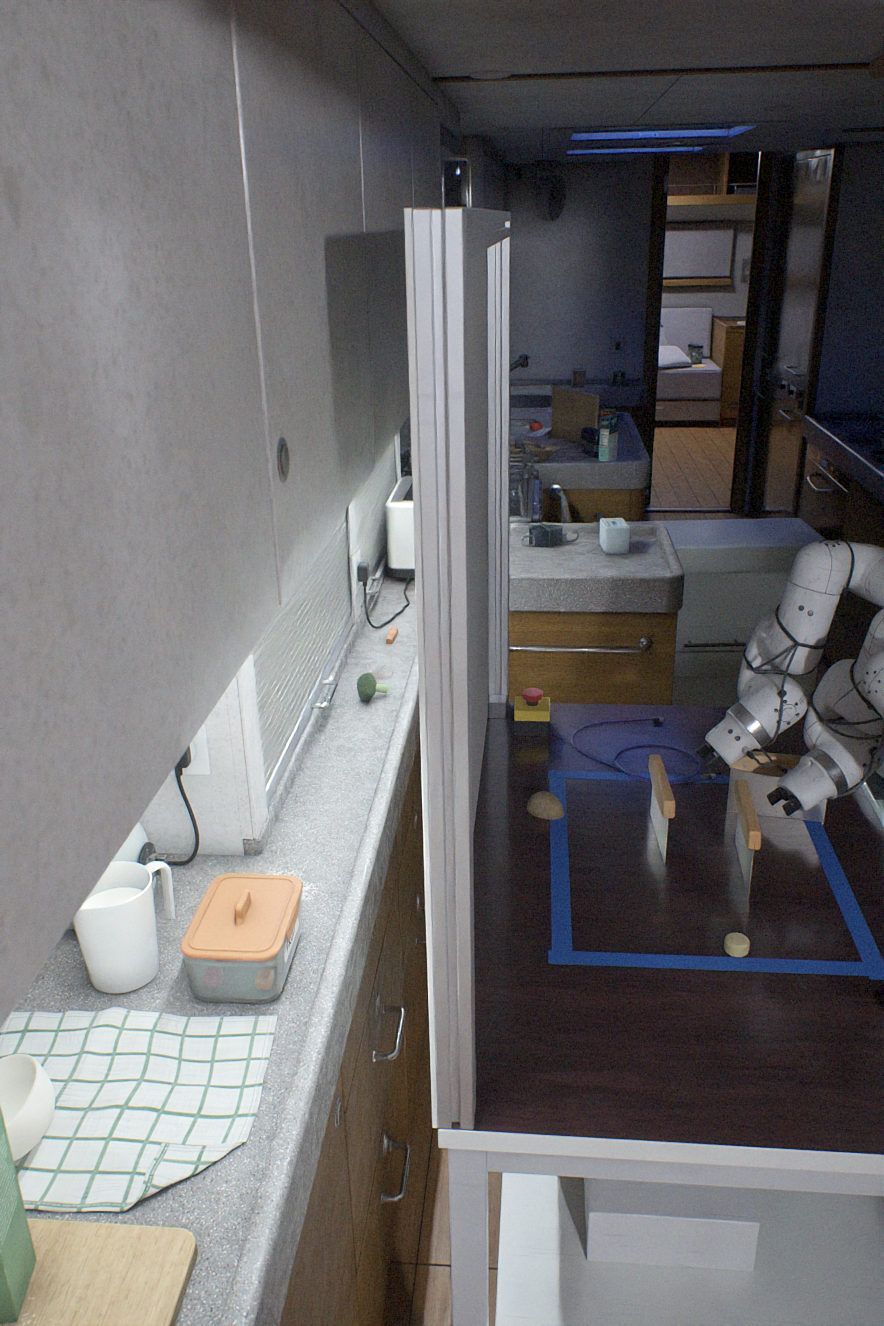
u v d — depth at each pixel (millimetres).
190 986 1337
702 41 1716
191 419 672
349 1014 1351
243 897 1341
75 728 509
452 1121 1183
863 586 1576
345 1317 1444
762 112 2981
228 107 740
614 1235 1704
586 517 4065
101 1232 994
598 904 1554
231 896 1381
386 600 2673
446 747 1003
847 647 4164
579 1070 1253
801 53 1872
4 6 432
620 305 5836
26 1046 1242
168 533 633
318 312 1050
